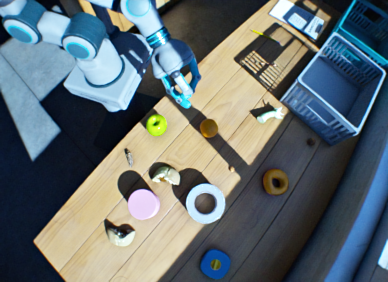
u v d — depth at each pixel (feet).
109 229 2.063
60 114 5.320
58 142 5.055
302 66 2.978
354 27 3.401
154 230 2.155
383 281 1.233
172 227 2.177
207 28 6.542
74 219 2.130
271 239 2.173
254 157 2.476
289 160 2.483
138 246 2.089
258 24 3.223
